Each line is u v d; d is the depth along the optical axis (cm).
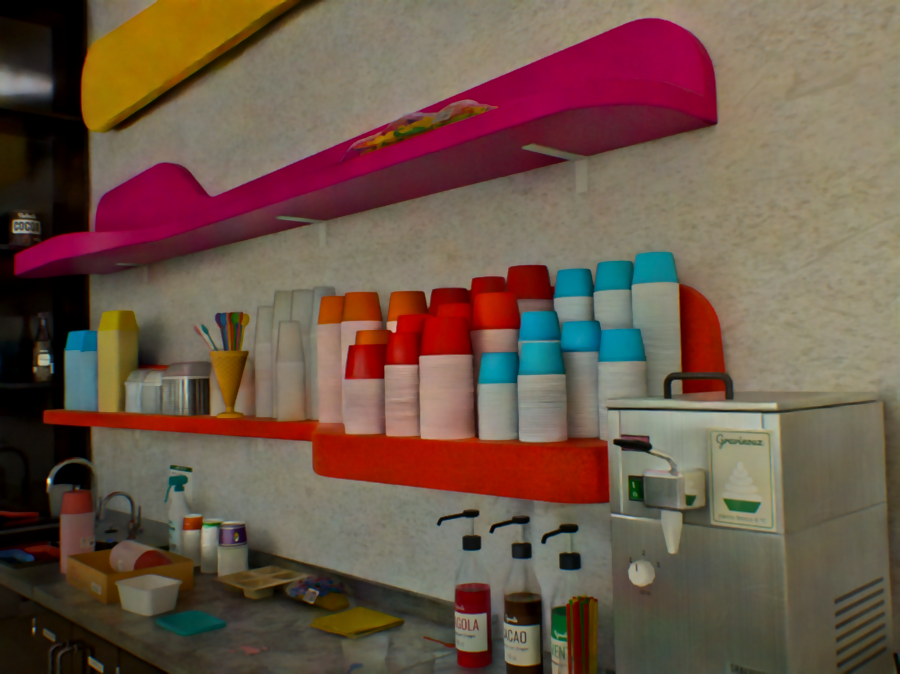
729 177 148.3
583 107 138.1
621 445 101.0
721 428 105.8
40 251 289.1
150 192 307.1
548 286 165.5
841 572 110.3
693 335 147.8
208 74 286.1
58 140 371.9
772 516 101.0
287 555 248.5
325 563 234.7
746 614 103.3
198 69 279.3
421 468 147.5
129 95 310.2
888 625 120.2
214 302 281.7
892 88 129.0
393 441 152.4
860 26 132.5
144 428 261.7
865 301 131.6
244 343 267.4
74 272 327.7
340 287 230.8
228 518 273.7
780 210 141.5
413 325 171.1
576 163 171.6
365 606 213.1
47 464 362.9
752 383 144.8
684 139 154.7
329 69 235.4
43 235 365.9
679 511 103.4
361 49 224.9
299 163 237.3
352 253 227.0
